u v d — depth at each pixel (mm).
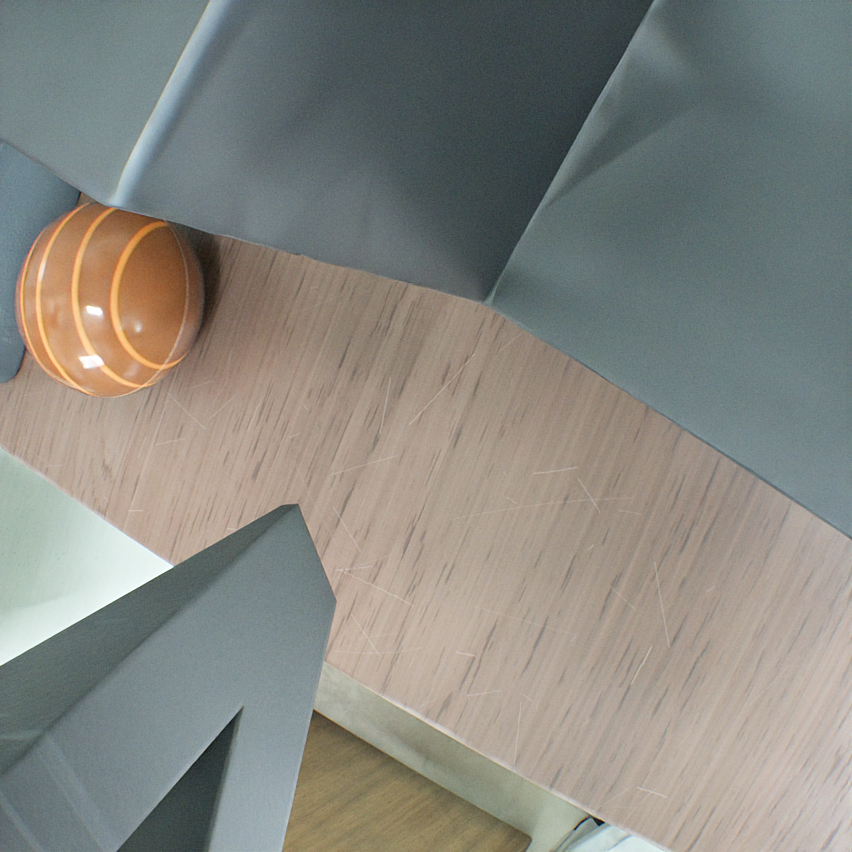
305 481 332
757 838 273
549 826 1072
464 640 310
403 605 318
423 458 316
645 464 289
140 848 69
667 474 287
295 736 81
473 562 309
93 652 65
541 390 302
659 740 286
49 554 696
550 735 299
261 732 77
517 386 305
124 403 362
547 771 299
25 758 53
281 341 336
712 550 281
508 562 305
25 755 53
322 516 329
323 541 329
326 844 919
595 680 294
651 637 287
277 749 78
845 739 264
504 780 1094
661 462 287
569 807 1064
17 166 337
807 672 269
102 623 70
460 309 312
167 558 354
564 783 296
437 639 313
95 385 314
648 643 288
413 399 318
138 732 63
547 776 299
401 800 1057
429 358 316
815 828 266
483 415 309
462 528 311
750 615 276
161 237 310
